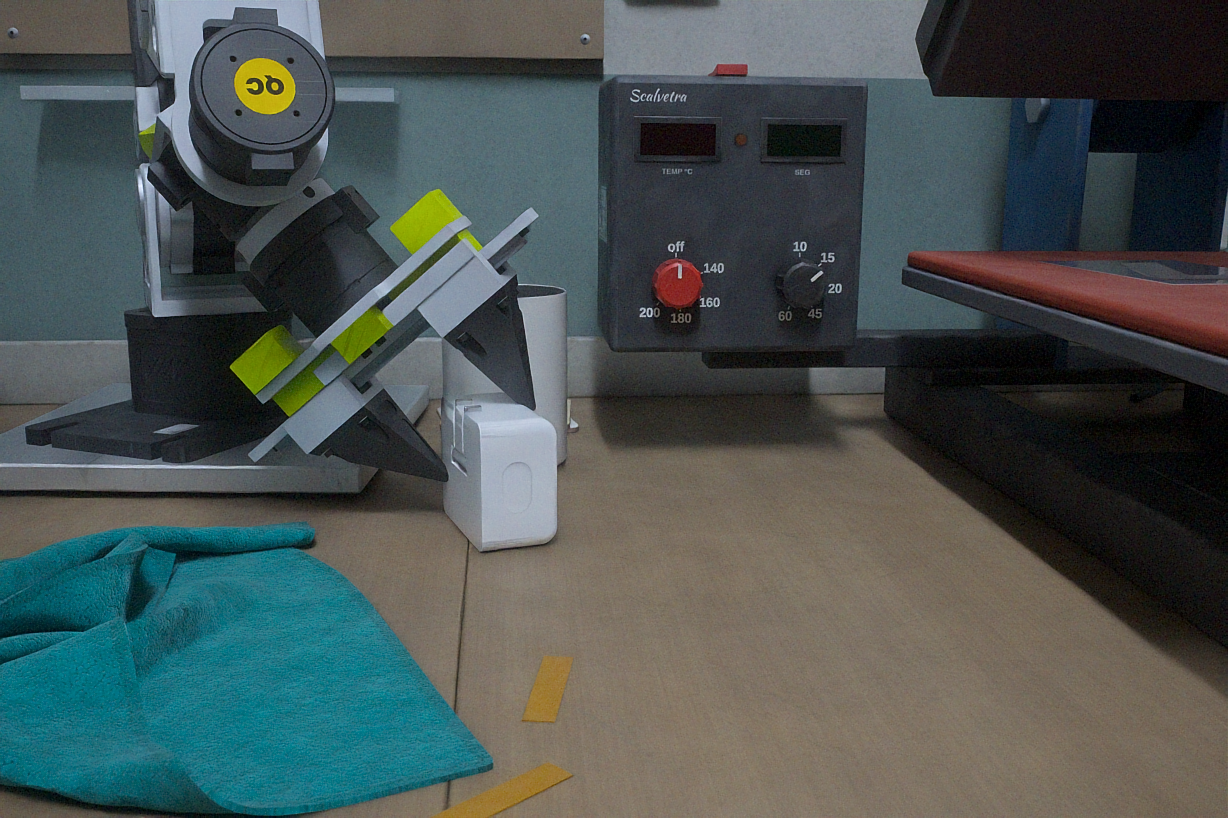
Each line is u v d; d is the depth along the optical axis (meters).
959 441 0.782
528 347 0.732
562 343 0.755
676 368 0.991
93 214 0.938
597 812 0.369
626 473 0.759
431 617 0.522
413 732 0.413
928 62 0.697
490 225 0.969
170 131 0.562
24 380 0.943
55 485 0.691
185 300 0.751
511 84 0.948
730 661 0.479
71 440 0.721
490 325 0.612
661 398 0.990
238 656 0.474
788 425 0.895
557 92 0.953
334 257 0.601
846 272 0.754
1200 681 0.463
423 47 0.921
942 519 0.667
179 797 0.358
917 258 0.733
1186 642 0.500
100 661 0.428
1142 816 0.367
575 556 0.603
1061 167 0.822
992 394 0.812
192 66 0.514
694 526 0.652
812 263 0.734
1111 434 0.873
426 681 0.453
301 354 0.620
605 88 0.753
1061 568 0.589
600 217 0.799
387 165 0.952
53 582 0.459
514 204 0.967
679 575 0.577
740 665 0.476
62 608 0.459
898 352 0.841
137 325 0.764
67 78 0.915
